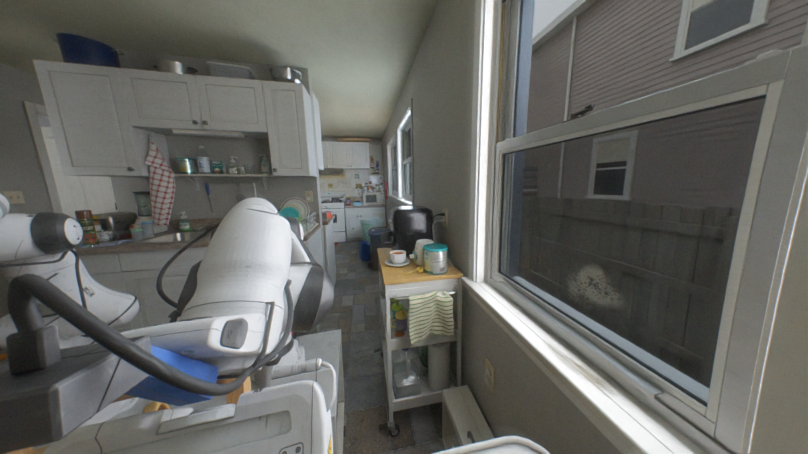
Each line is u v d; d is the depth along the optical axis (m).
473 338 1.178
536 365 0.741
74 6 1.571
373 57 2.119
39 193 2.491
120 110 1.829
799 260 0.288
